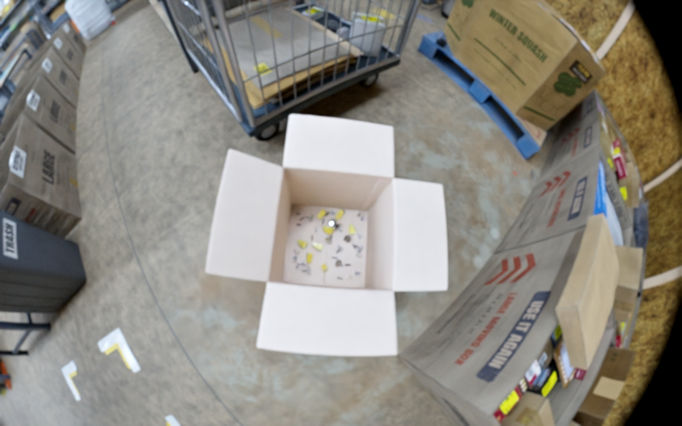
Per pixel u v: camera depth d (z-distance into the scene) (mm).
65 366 611
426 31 1392
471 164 1006
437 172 986
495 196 955
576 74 493
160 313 781
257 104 821
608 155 453
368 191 734
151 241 873
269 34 873
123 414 586
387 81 1159
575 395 210
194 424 626
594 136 533
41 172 637
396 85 1152
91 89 1229
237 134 1033
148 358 712
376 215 774
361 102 1100
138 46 1365
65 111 982
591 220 329
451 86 1181
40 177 622
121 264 834
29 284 444
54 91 847
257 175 580
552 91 682
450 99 1141
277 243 641
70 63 1121
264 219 567
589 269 249
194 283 826
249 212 546
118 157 1006
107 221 894
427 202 603
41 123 682
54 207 688
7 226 362
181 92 1134
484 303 613
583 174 518
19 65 1022
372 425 649
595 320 205
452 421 608
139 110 1106
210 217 910
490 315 530
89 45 1560
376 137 637
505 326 430
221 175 968
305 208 917
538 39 547
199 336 762
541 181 923
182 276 833
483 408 260
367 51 911
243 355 747
